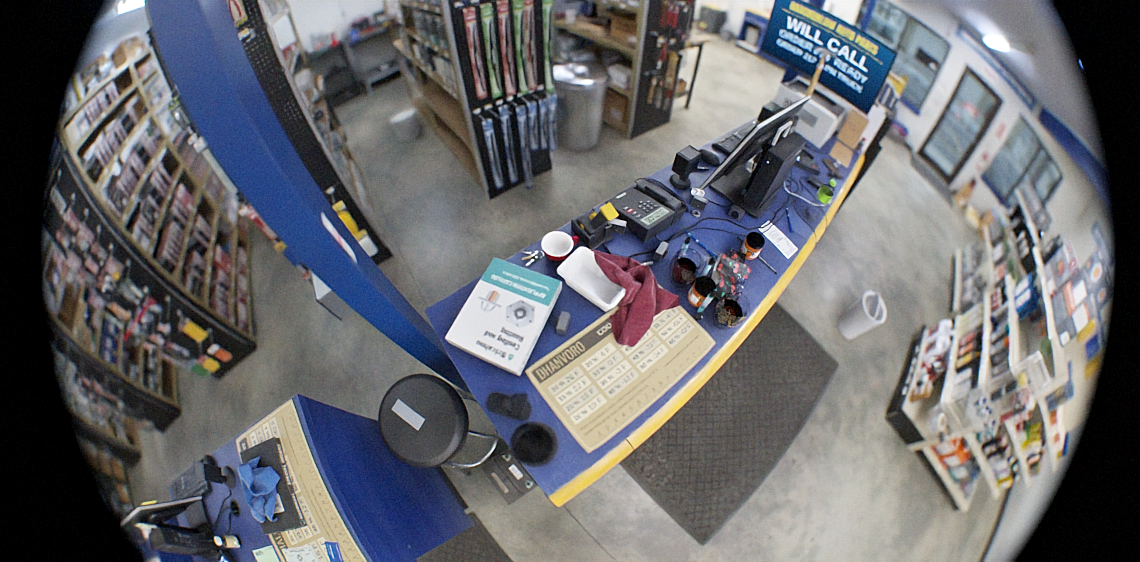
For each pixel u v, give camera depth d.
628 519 1.288
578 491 0.660
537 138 2.215
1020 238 0.951
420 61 2.279
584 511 1.318
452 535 0.921
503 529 1.241
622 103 2.885
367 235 1.934
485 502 1.324
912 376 1.404
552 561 1.144
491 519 1.270
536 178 2.677
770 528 1.166
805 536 1.085
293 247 0.486
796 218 1.129
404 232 2.337
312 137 1.272
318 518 0.488
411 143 3.021
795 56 1.394
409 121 2.898
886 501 1.060
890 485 1.124
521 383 0.783
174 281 0.939
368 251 1.882
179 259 1.049
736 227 1.091
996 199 2.203
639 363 0.815
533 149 2.267
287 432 0.618
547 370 0.803
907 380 1.420
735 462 1.430
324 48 3.139
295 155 0.501
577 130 2.690
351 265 0.622
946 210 2.786
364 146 3.047
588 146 2.873
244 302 1.791
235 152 0.303
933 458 1.020
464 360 0.812
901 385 1.513
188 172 1.322
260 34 0.733
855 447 1.363
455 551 1.133
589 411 0.742
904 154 3.501
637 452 1.503
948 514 0.719
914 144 3.476
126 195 0.528
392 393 0.976
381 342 1.819
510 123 2.140
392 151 2.957
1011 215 1.184
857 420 1.470
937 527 0.702
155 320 0.804
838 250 2.294
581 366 0.810
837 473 1.288
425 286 2.070
